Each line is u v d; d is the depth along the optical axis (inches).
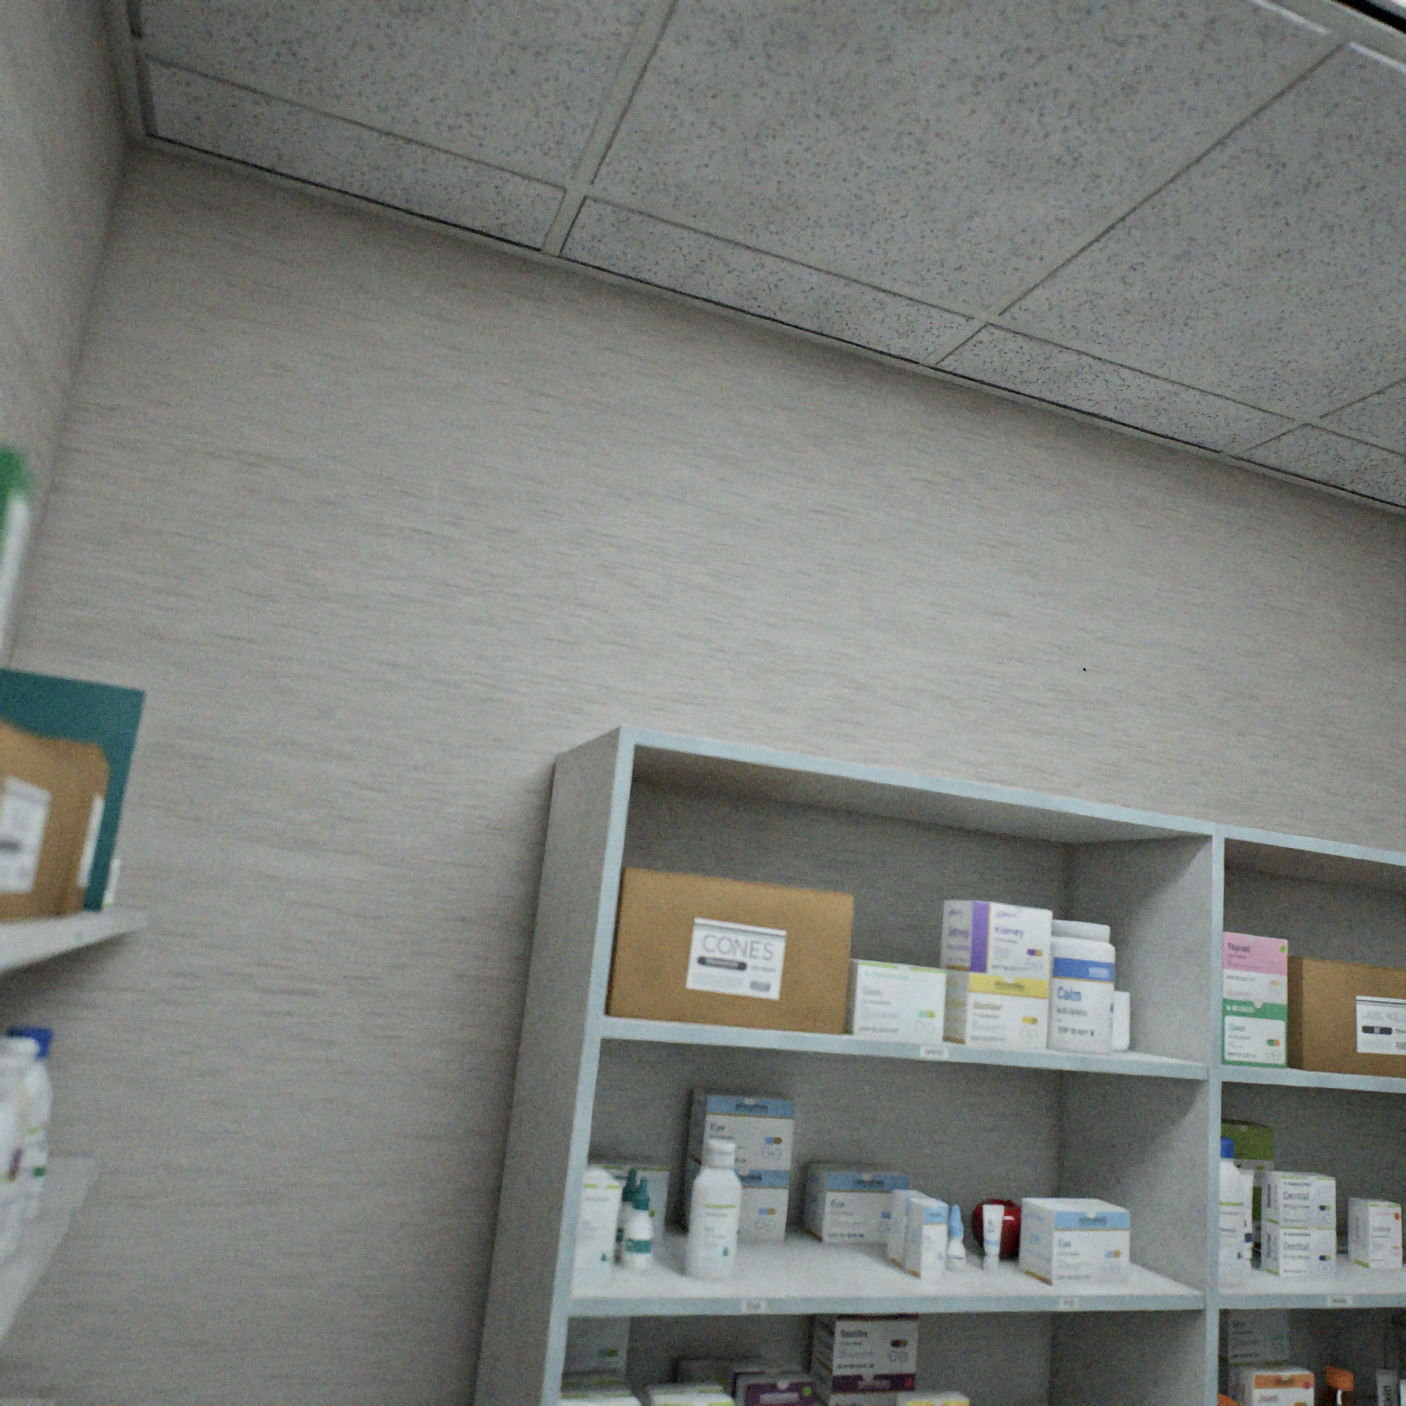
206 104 54.50
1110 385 71.71
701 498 66.28
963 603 71.51
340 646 57.95
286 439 58.58
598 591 63.22
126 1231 50.90
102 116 52.14
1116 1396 59.92
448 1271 55.27
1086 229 57.26
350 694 57.77
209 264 58.57
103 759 36.79
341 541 58.76
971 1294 51.53
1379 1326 73.41
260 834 55.31
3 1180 30.72
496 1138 56.97
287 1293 52.74
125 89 54.26
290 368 59.20
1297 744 79.39
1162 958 61.96
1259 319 63.06
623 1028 47.80
